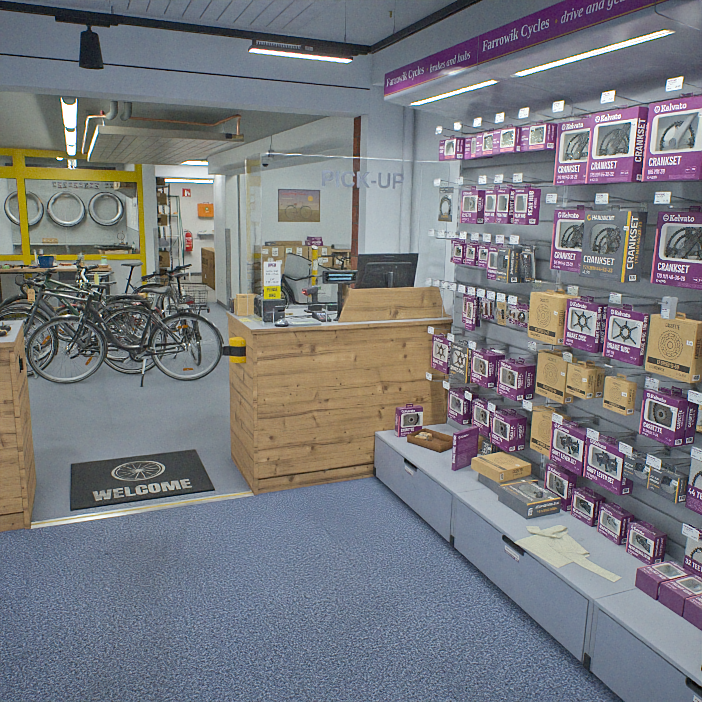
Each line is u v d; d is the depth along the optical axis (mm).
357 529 3648
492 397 3964
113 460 4533
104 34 3925
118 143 5931
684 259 2521
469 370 3894
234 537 3532
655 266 2650
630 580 2610
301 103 4452
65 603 2921
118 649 2627
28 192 13070
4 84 3786
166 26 3109
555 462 3202
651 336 2608
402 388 4300
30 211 13325
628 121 2619
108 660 2563
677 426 2523
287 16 3128
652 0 2053
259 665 2553
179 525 3651
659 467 2534
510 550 2956
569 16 2393
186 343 6433
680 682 2127
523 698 2409
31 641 2664
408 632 2770
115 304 7268
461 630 2791
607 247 2774
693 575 2510
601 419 3133
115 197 13665
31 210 13328
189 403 5888
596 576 2634
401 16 3896
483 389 4049
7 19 3726
